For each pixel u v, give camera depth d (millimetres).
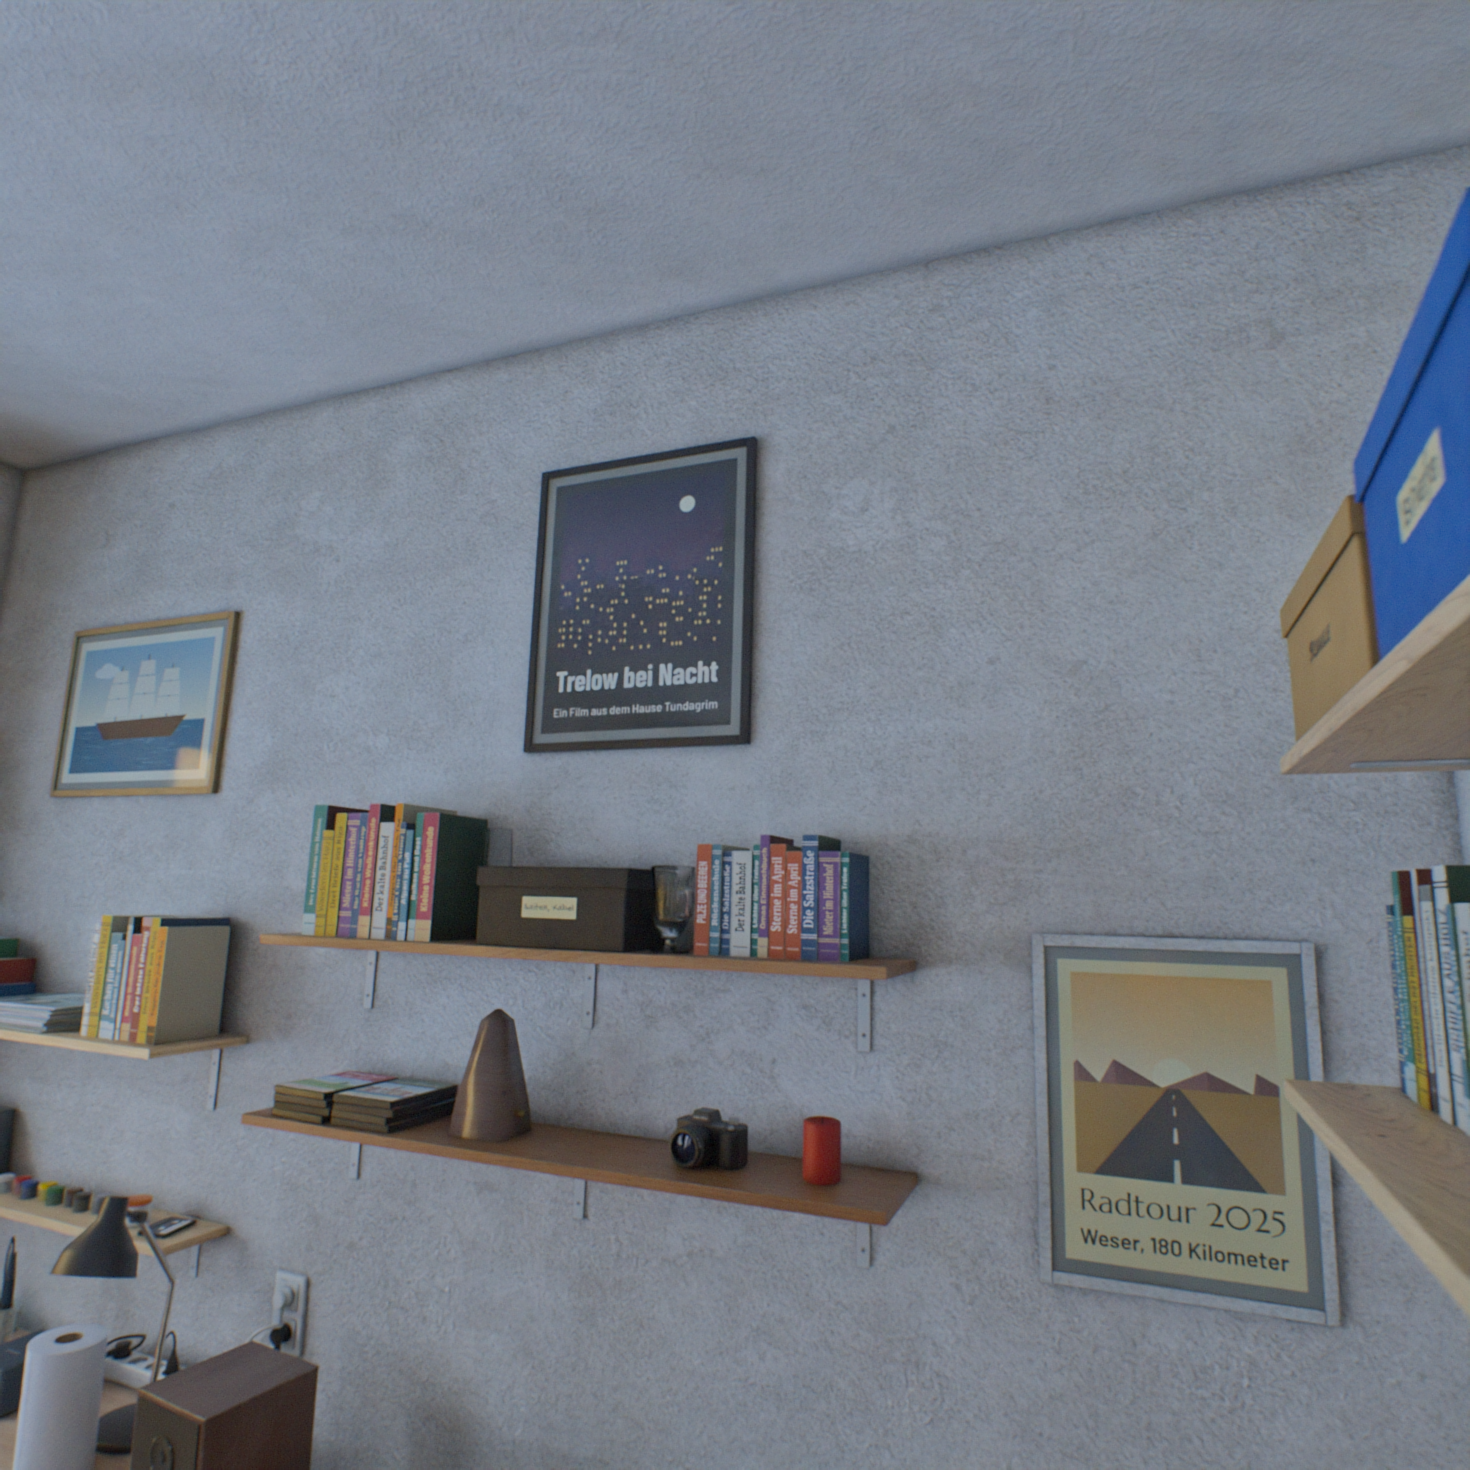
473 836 1886
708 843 1776
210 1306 2019
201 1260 2050
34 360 2232
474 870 1884
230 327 2088
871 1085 1586
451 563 2134
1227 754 1473
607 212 1711
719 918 1575
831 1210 1362
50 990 2385
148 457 2620
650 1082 1734
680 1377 1617
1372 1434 1254
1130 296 1660
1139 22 1307
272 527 2377
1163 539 1567
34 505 2787
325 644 2235
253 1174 2038
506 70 1414
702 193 1659
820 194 1654
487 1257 1794
